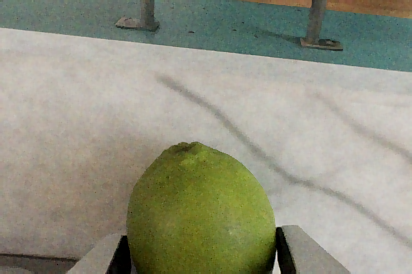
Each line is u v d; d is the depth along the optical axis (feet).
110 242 0.580
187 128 0.643
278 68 0.648
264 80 0.609
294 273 0.498
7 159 0.700
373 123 0.612
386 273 0.741
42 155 0.690
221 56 0.672
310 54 0.821
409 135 0.616
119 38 0.813
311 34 0.850
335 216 0.694
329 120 0.616
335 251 0.729
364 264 0.736
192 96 0.618
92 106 0.640
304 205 0.690
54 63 0.619
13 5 0.937
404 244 0.709
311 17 0.838
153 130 0.650
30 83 0.631
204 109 0.626
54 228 0.761
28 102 0.646
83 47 0.659
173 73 0.613
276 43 0.860
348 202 0.679
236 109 0.621
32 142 0.680
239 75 0.614
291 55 0.808
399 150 0.629
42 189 0.722
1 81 0.634
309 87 0.606
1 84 0.636
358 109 0.604
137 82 0.615
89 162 0.688
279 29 0.940
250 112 0.622
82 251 0.781
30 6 0.940
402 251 0.716
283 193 0.683
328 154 0.642
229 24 0.943
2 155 0.697
